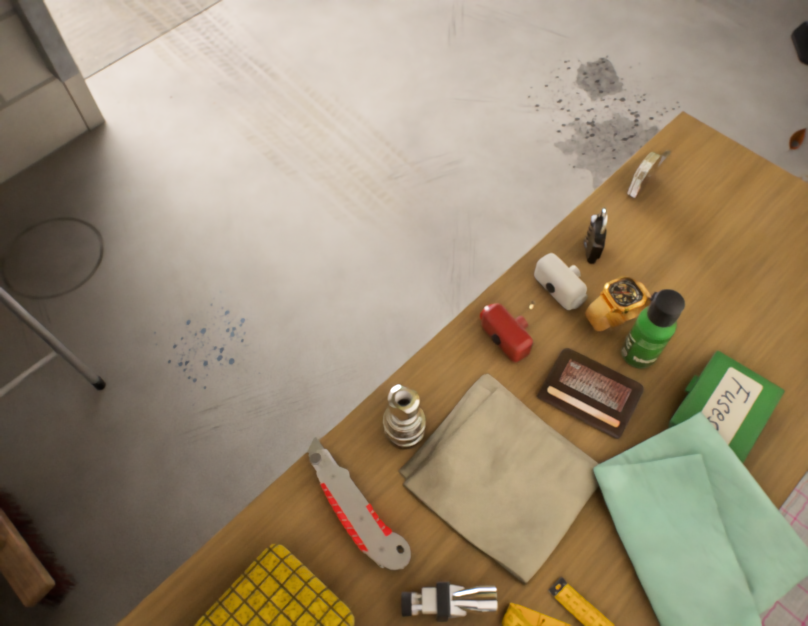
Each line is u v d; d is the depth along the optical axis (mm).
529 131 2237
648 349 775
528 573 699
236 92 2346
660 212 934
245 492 1668
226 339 1876
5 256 2024
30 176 2174
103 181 2160
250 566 672
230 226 2065
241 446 1726
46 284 1973
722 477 728
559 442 768
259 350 1858
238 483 1680
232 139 2239
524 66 2388
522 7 2544
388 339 1868
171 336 1883
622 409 786
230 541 729
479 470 756
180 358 1850
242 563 718
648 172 914
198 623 647
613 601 694
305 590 656
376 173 2159
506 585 703
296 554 721
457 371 822
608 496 725
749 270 886
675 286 876
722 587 684
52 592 1510
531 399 803
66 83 2104
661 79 2347
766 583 687
